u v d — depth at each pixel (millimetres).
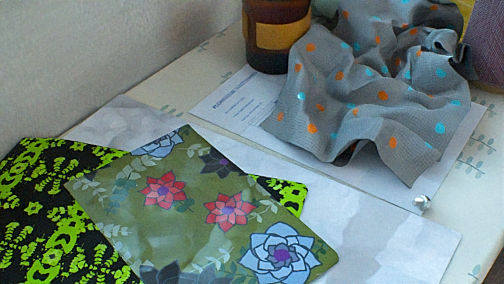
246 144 547
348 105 576
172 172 515
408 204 489
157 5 664
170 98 599
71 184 502
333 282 432
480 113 577
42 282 428
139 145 545
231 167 518
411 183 502
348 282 432
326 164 525
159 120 571
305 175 514
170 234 464
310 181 508
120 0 617
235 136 555
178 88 612
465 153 535
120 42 642
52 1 547
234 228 468
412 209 484
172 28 700
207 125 568
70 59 595
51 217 477
